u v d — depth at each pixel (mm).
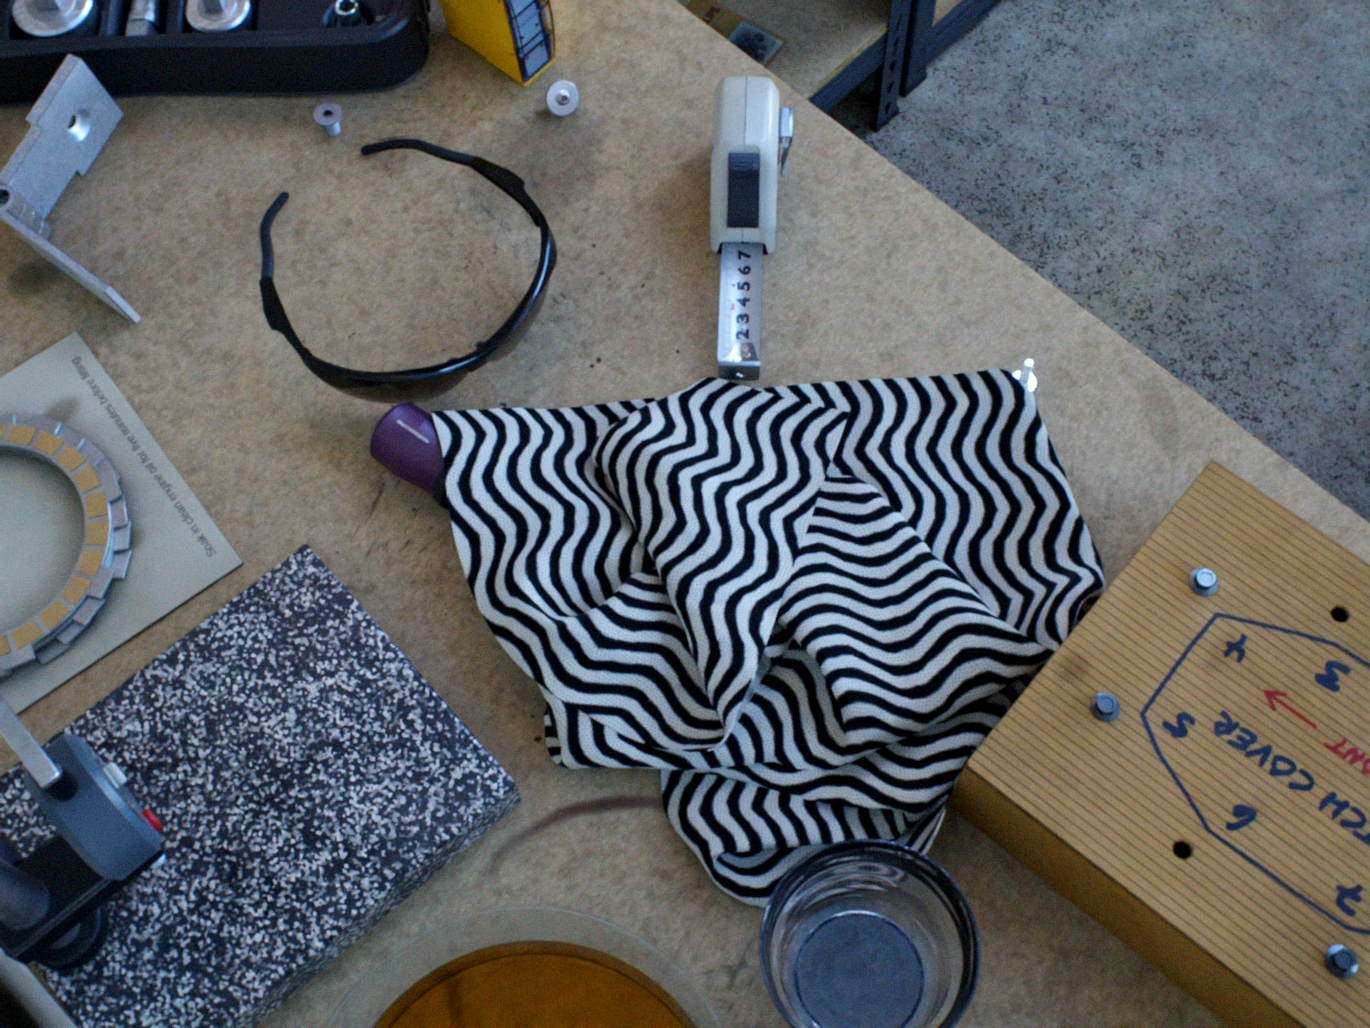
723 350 895
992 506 864
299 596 823
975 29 2122
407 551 866
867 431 883
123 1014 744
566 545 831
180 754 792
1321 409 1890
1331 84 2071
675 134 968
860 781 795
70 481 886
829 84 1884
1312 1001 699
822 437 879
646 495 842
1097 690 756
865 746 788
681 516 831
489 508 845
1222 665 759
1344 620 819
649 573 829
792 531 839
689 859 797
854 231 938
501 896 793
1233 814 731
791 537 836
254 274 938
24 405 906
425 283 932
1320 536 783
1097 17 2124
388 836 773
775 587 818
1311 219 1992
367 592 858
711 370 904
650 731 799
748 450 872
